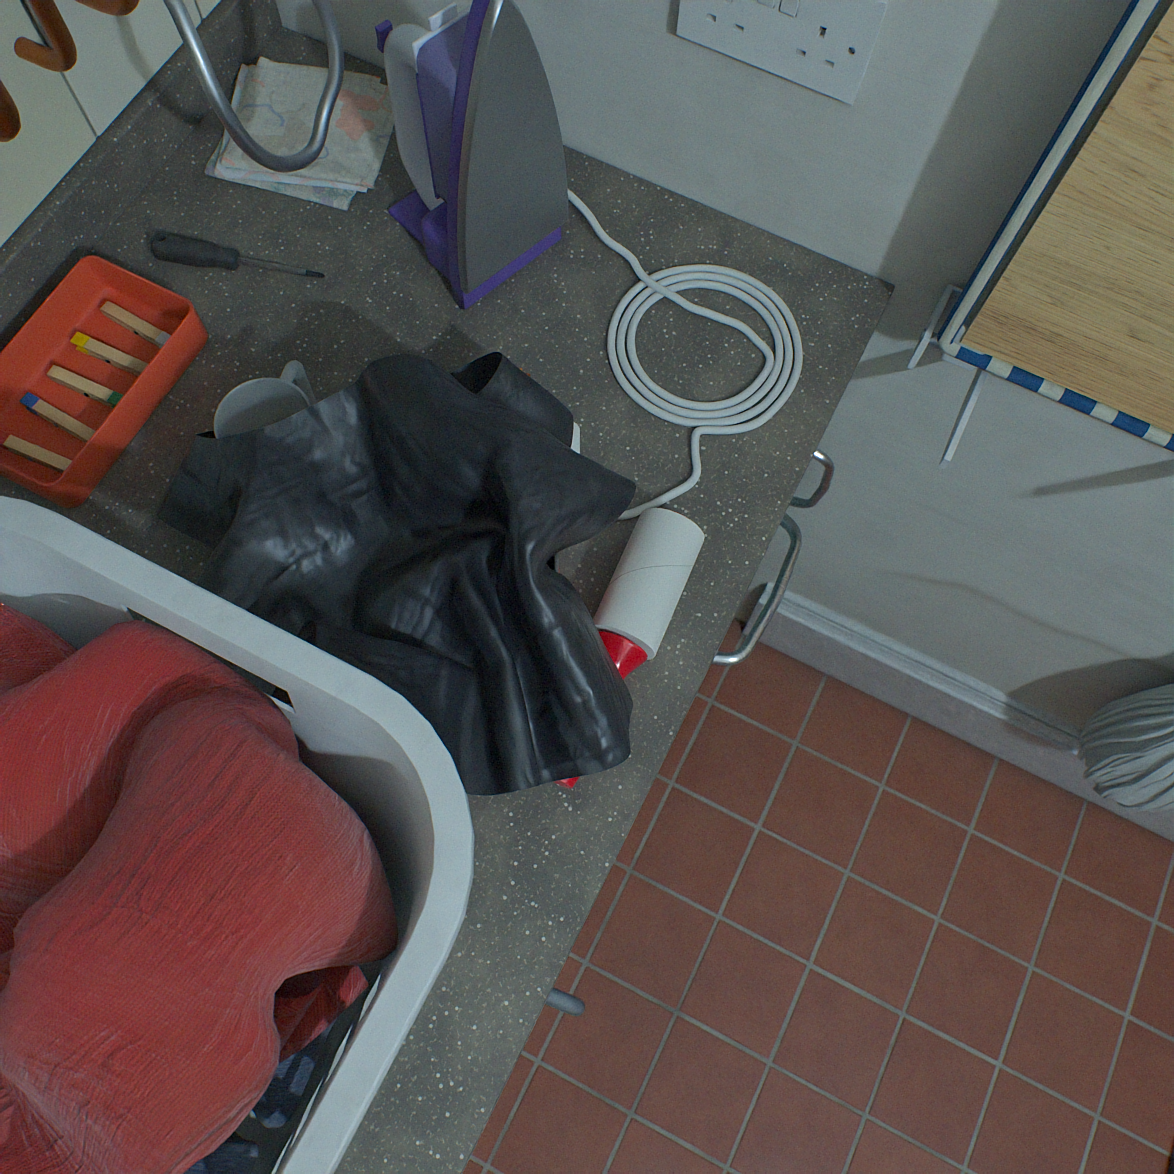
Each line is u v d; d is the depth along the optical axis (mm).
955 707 1606
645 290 906
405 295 904
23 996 463
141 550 812
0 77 765
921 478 1166
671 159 927
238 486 717
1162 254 694
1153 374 787
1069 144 655
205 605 545
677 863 1625
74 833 530
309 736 613
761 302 908
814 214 903
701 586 815
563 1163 1473
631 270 921
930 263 888
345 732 571
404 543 729
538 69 722
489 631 659
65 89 823
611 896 1605
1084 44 669
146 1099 468
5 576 600
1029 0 661
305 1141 458
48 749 522
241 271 908
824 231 914
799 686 1734
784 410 874
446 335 891
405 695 631
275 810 501
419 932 491
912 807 1667
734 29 770
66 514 821
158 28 884
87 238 901
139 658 560
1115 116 628
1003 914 1612
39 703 521
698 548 791
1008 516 1150
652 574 761
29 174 828
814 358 893
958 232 846
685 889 1612
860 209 874
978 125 754
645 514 790
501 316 899
